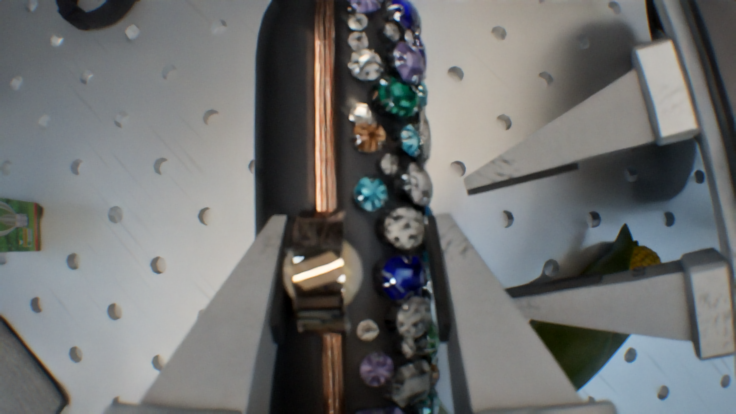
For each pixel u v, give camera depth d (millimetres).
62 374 324
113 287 332
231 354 82
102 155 339
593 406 69
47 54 343
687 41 106
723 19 91
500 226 351
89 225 335
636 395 347
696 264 108
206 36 351
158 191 340
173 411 69
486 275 99
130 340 330
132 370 328
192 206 340
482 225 351
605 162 360
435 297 103
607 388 346
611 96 116
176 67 348
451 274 100
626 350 361
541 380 77
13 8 344
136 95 344
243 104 348
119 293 332
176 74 347
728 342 101
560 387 76
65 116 340
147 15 350
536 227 353
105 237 335
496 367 80
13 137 336
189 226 339
